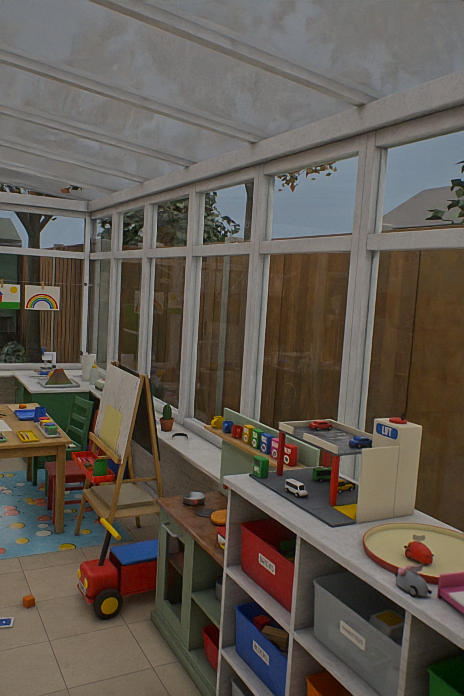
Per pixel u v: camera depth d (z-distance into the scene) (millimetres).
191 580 2389
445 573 1242
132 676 2349
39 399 4712
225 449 2761
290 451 2179
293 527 1594
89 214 5824
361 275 2349
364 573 1346
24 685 2261
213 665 2311
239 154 3131
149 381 3124
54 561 3251
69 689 2254
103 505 3321
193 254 3738
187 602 2425
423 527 1587
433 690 1229
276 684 1761
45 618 2709
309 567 1618
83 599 2887
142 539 3592
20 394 5198
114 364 3549
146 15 1860
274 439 2273
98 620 2718
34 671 2344
